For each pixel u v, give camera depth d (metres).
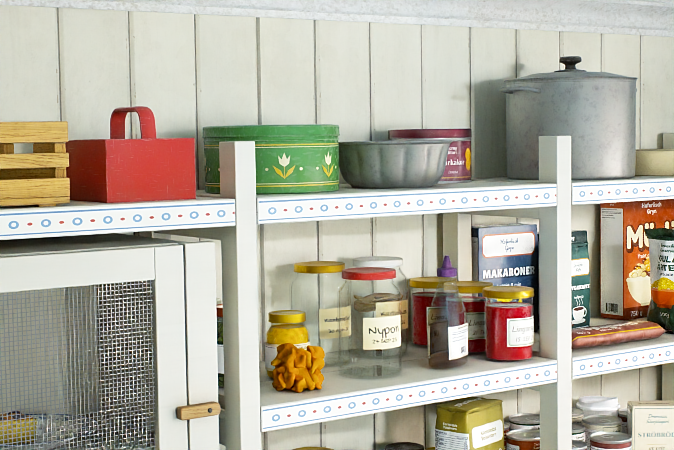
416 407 2.453
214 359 1.842
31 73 1.978
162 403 1.797
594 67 2.685
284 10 2.225
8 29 1.953
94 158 1.780
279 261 2.258
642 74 2.772
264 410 1.871
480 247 2.432
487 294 2.200
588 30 2.657
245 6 2.175
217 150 1.970
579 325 2.464
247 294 1.845
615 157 2.324
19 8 1.961
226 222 1.819
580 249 2.470
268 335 2.070
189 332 1.816
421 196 2.021
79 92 2.025
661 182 2.343
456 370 2.128
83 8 2.015
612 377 2.762
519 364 2.174
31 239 1.917
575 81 2.297
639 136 2.774
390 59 2.376
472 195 2.082
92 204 1.724
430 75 2.432
